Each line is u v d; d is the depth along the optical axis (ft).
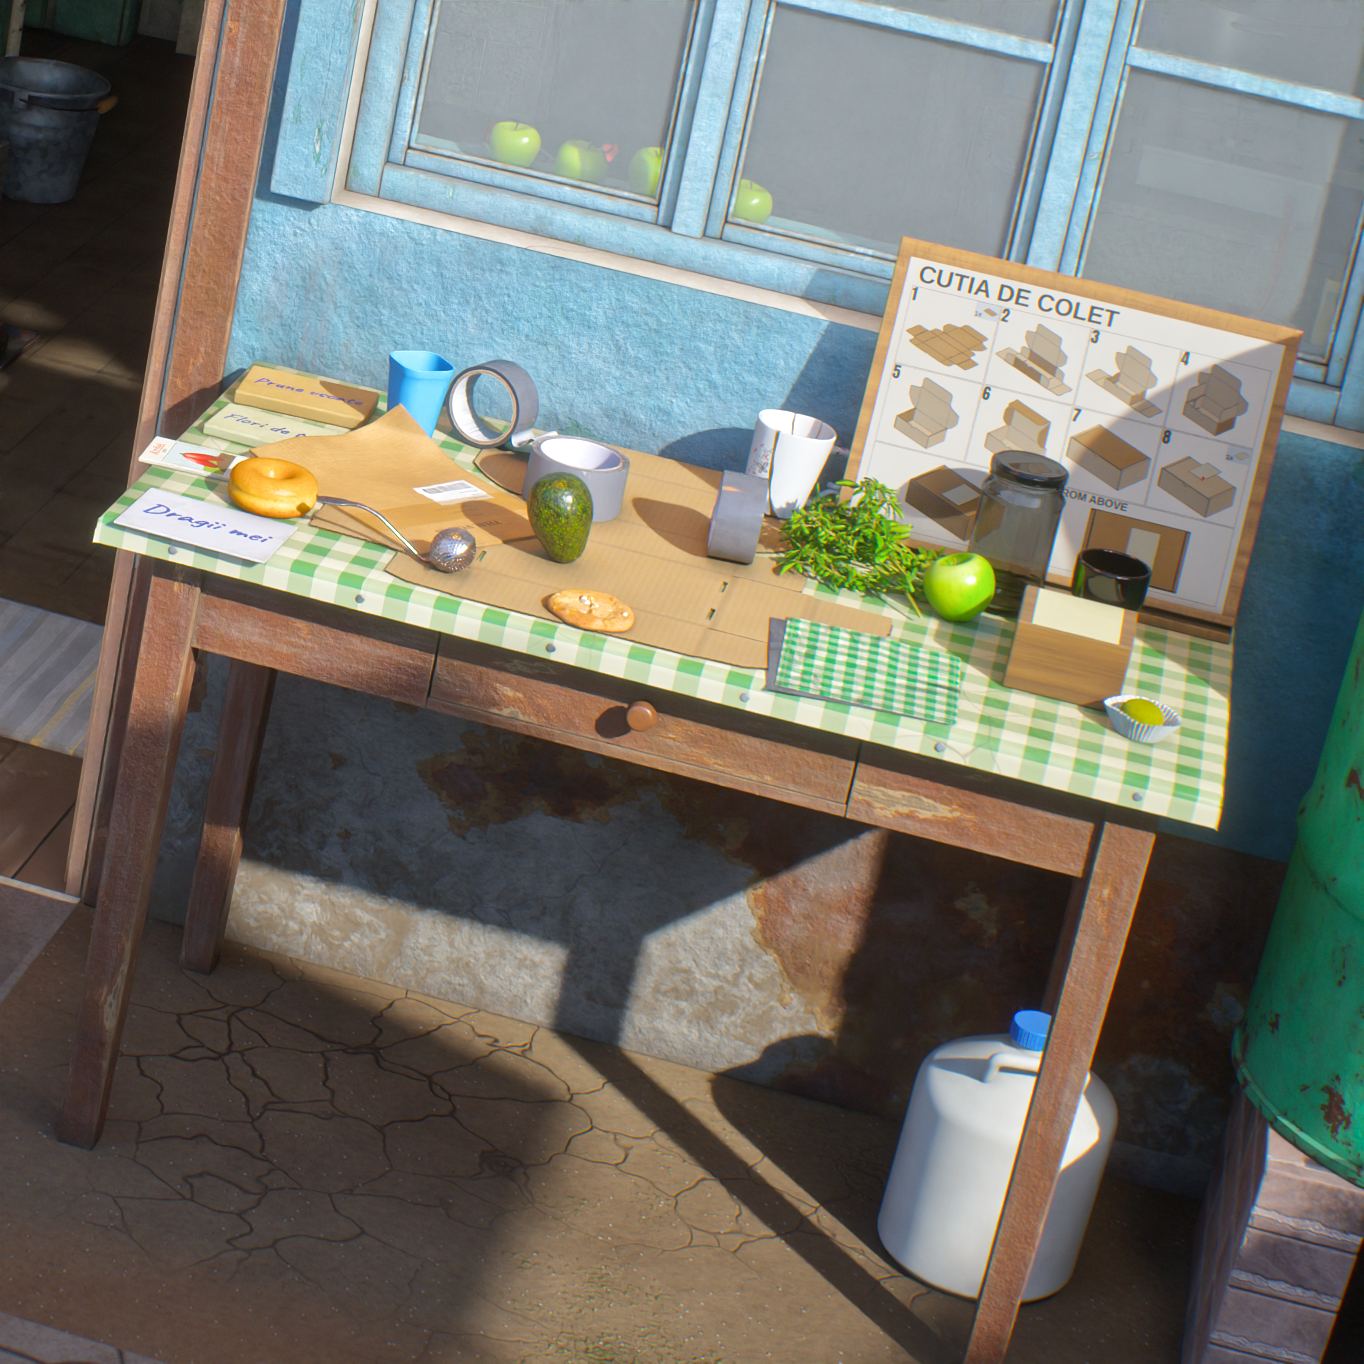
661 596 12.401
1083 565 12.341
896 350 13.162
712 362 13.657
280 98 13.879
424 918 14.616
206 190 14.009
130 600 14.621
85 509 19.108
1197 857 13.600
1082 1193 12.947
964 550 13.035
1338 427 13.212
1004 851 11.914
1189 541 12.865
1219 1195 13.103
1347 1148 11.853
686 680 11.900
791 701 11.813
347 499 12.785
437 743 14.397
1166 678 12.401
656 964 14.375
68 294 22.374
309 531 12.508
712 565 12.748
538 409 13.545
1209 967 13.698
